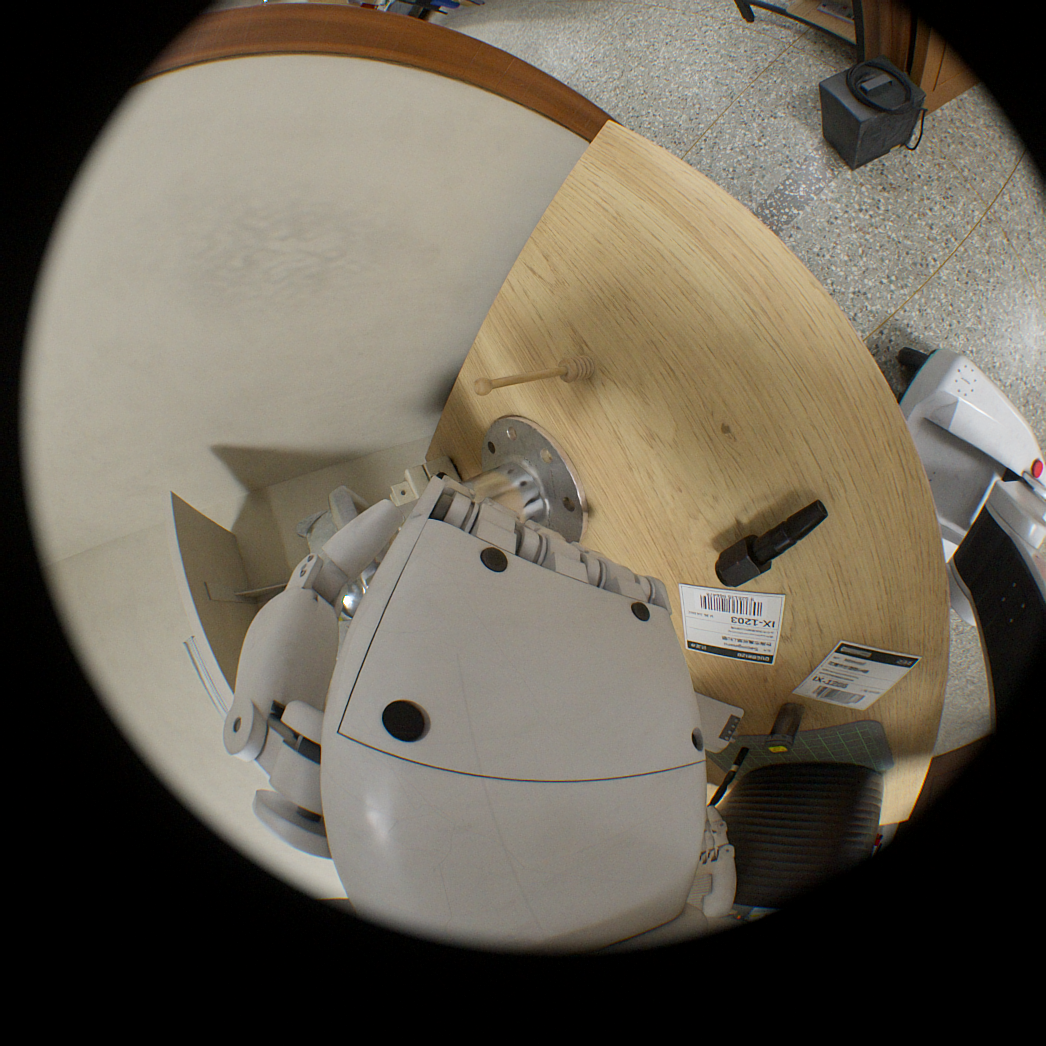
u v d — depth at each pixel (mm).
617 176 191
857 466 128
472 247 300
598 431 272
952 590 137
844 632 131
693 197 160
